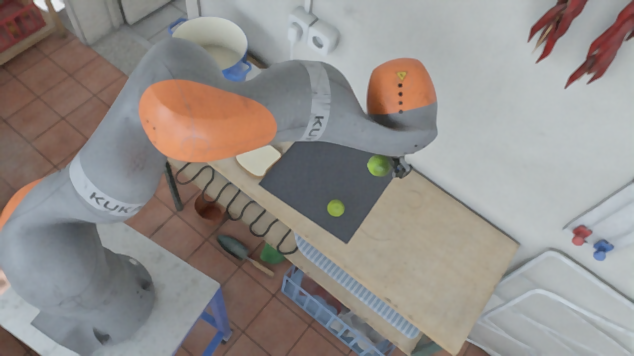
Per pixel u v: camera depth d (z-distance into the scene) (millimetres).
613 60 794
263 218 1634
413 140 803
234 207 1641
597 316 1168
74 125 2297
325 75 736
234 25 1357
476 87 1068
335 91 735
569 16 773
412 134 794
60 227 802
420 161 1388
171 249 2055
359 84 1325
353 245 1279
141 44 2592
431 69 1117
